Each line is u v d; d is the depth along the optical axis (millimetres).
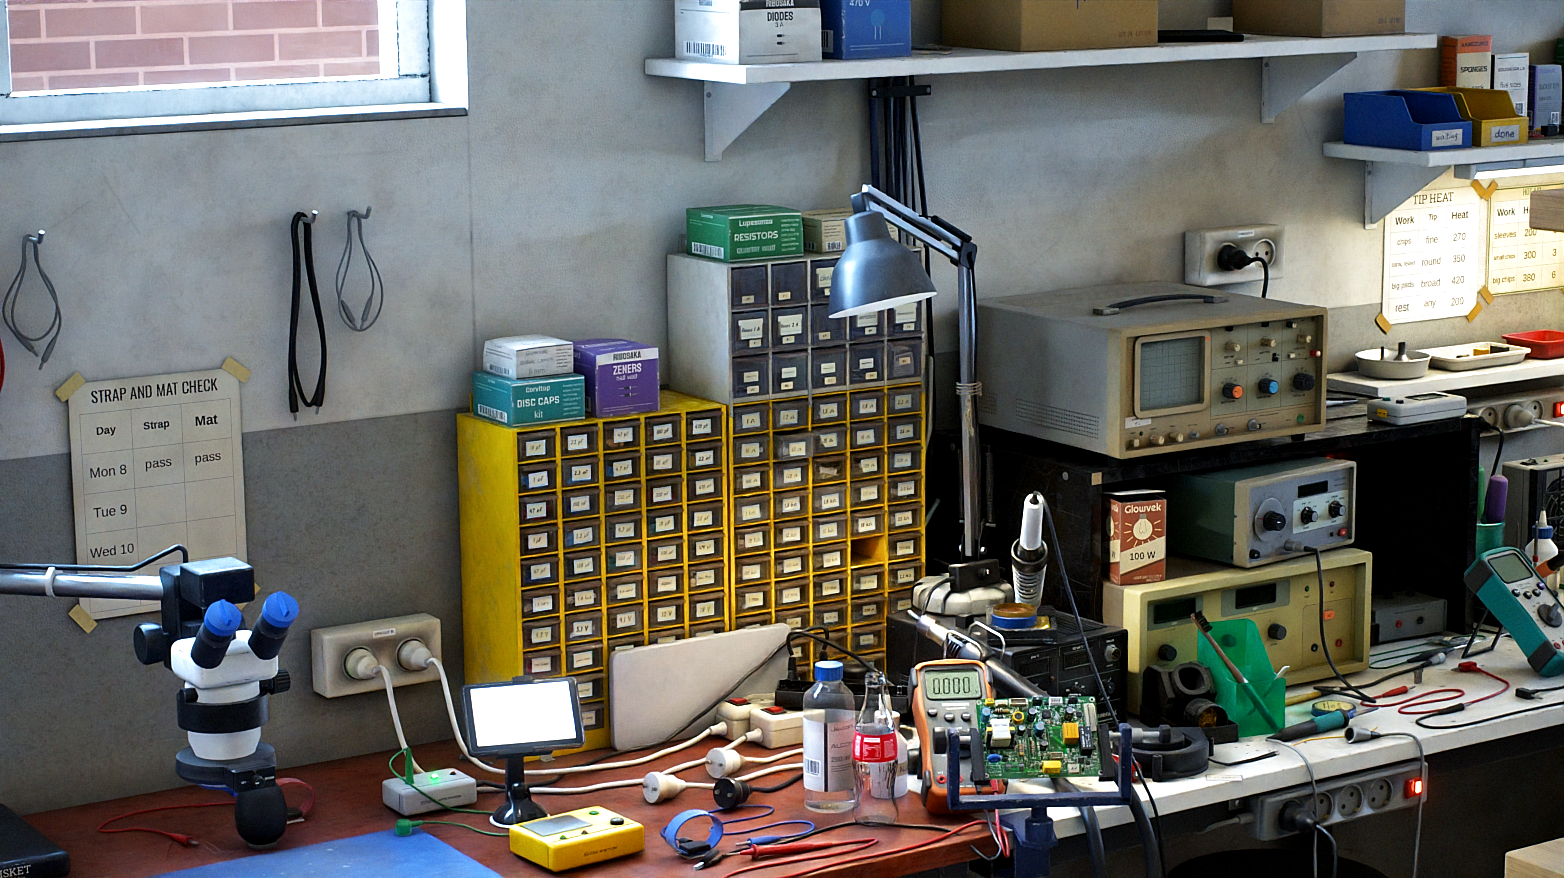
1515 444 4759
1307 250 4452
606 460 3764
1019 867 3399
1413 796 3734
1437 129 4291
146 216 3457
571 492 3727
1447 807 4800
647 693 3718
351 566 3668
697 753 3701
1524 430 4765
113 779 3540
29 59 6712
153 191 3457
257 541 3595
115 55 6819
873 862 3292
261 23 7000
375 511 3675
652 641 3781
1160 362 3853
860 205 3547
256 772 3035
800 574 3852
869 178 4001
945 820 3429
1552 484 4599
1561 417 4742
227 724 3046
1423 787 3741
